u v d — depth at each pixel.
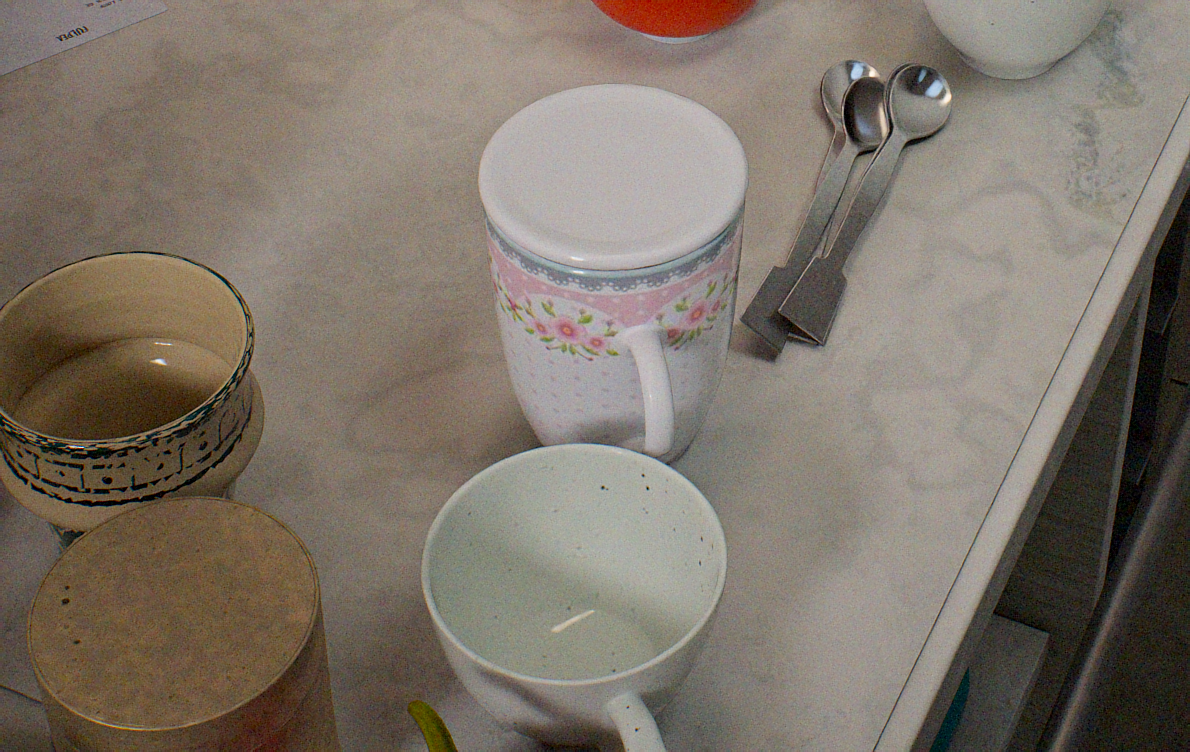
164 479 0.735
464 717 0.782
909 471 0.869
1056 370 0.911
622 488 0.794
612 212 0.797
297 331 0.908
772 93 1.024
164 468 0.733
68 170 0.970
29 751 0.767
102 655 0.681
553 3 1.064
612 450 0.789
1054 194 0.983
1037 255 0.956
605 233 0.789
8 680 0.786
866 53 1.047
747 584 0.827
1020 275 0.947
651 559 0.797
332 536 0.836
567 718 0.732
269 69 1.022
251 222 0.952
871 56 1.045
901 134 0.994
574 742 0.749
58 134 0.986
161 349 0.796
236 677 0.677
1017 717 1.292
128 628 0.688
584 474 0.793
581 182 0.807
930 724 0.803
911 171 0.990
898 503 0.857
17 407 0.772
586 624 0.800
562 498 0.796
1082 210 0.977
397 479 0.856
